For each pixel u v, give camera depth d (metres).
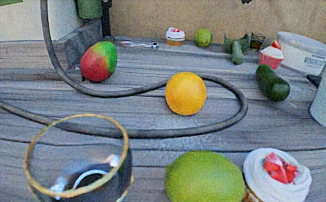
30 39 0.331
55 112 0.257
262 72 0.362
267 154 0.166
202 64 0.459
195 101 0.237
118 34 0.641
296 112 0.304
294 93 0.366
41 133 0.130
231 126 0.261
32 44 0.310
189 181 0.124
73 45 0.353
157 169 0.192
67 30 0.373
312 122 0.282
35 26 0.320
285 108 0.313
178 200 0.129
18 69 0.335
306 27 0.623
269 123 0.272
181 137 0.235
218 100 0.318
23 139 0.209
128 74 0.379
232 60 0.475
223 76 0.406
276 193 0.132
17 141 0.210
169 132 0.226
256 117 0.283
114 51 0.305
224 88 0.358
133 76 0.373
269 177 0.140
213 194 0.119
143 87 0.315
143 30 0.634
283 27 0.628
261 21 0.616
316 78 0.431
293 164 0.153
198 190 0.121
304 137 0.248
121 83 0.345
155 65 0.433
